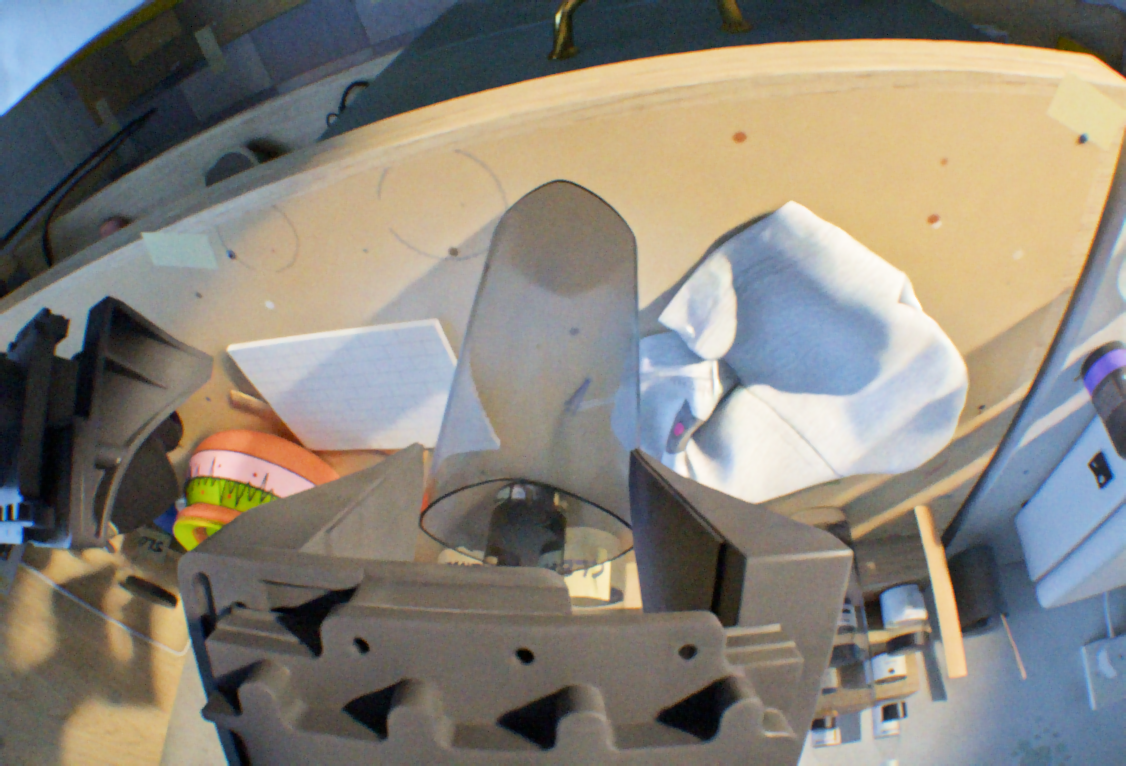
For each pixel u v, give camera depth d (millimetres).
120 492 320
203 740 626
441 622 62
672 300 267
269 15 894
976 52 174
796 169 213
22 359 164
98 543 158
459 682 63
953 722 450
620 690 64
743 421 310
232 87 1018
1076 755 355
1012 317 255
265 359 325
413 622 62
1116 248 206
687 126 205
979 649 491
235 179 263
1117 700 367
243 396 362
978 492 415
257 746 57
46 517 149
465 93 315
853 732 485
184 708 666
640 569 140
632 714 65
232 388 359
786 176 216
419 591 72
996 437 338
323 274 276
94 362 173
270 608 74
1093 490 300
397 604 68
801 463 322
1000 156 188
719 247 245
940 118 183
